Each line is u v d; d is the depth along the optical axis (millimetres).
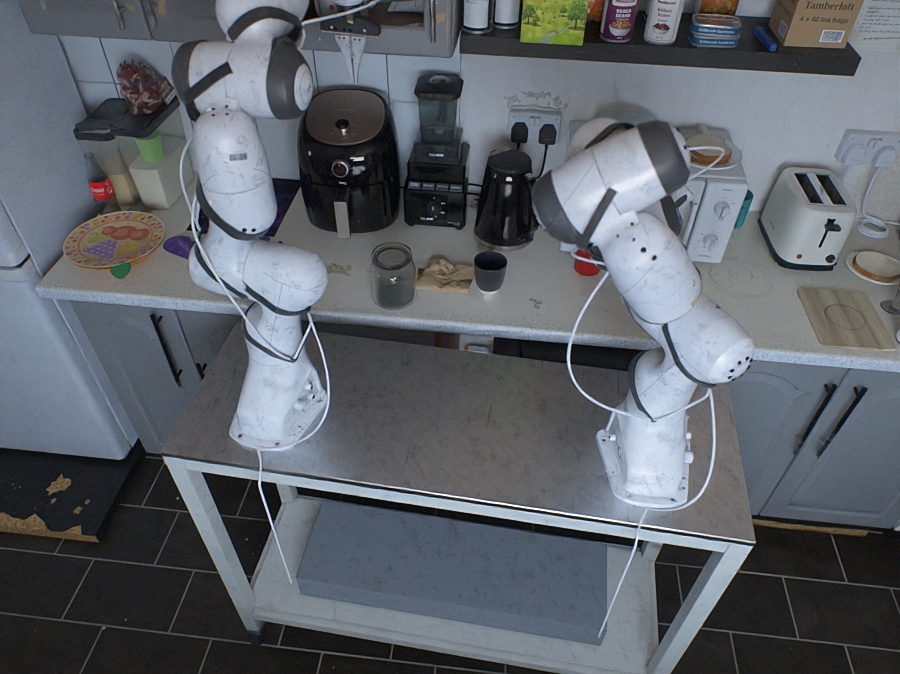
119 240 1817
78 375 2065
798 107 1806
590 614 1734
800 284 1788
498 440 1359
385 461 1318
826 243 1757
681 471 1239
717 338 1038
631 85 1815
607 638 1790
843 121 1819
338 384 1462
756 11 1655
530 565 1829
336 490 1321
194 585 2106
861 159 1830
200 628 2010
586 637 1752
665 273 910
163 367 1956
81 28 1545
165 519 2271
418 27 1469
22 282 1800
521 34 1504
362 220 1868
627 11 1476
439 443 1352
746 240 1929
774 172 1943
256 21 991
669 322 1029
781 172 1874
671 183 872
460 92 1731
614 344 1646
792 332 1652
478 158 2016
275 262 1152
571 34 1492
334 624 1817
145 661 1940
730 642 2004
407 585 1783
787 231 1787
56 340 1954
